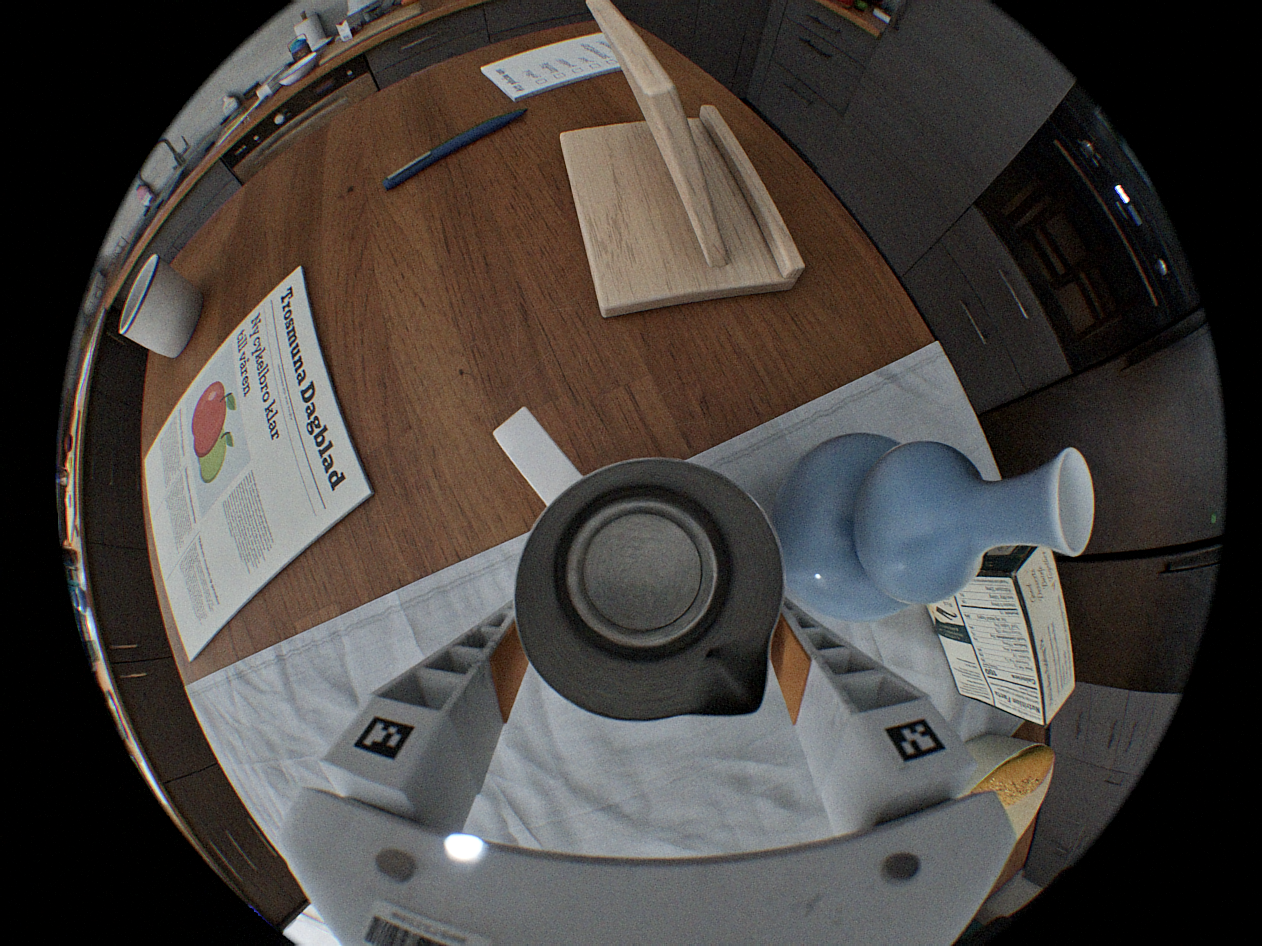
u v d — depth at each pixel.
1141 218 0.242
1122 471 0.634
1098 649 0.765
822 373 0.234
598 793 0.191
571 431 0.223
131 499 0.665
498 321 0.232
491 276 0.237
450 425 0.221
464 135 0.248
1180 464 0.367
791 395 0.231
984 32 0.289
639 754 0.196
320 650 0.196
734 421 0.227
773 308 0.240
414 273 0.236
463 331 0.230
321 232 0.242
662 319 0.235
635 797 0.191
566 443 0.222
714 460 0.223
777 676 0.113
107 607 0.369
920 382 0.236
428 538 0.211
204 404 0.211
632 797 0.191
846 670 0.092
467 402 0.224
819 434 0.227
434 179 0.251
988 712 0.202
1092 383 0.683
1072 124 0.285
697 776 0.195
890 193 1.142
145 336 0.161
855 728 0.064
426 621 0.203
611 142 0.243
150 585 0.671
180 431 0.207
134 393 0.729
